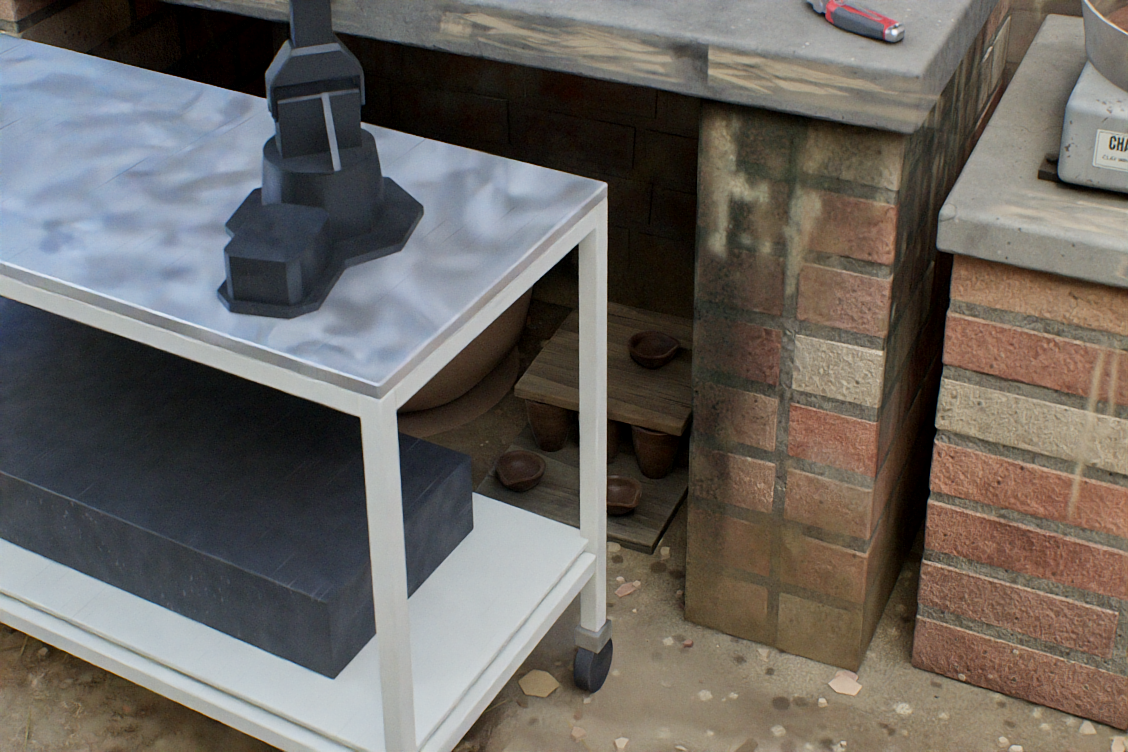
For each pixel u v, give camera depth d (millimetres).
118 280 1768
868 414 2104
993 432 2081
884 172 1957
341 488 2062
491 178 1956
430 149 2024
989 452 2098
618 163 2919
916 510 2478
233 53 2959
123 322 1747
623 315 2812
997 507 2126
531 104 2949
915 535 2511
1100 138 1932
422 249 1815
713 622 2345
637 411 2581
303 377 1644
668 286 2976
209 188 1945
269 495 2052
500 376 2889
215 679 1941
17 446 2146
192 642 1995
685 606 2355
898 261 2023
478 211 1887
